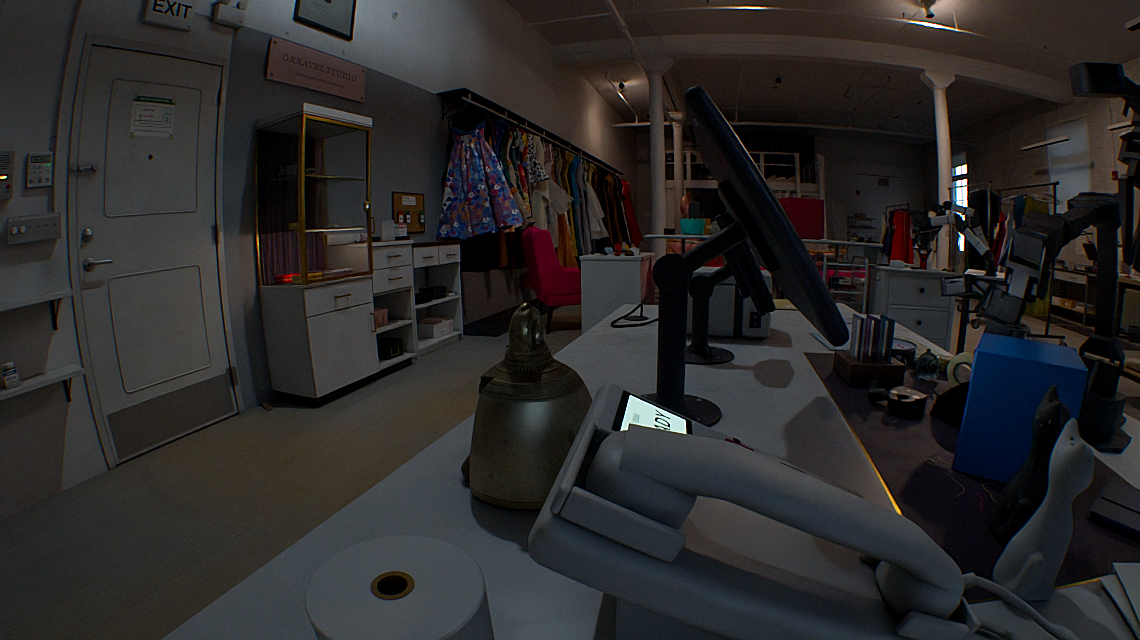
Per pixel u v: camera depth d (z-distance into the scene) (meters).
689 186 11.636
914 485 0.341
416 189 4.146
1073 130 4.932
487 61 5.154
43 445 1.155
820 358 0.764
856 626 0.157
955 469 0.351
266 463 1.857
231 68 2.065
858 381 0.610
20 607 0.555
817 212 3.037
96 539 1.031
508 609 0.243
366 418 2.476
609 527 0.163
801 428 0.485
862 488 0.351
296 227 2.490
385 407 2.656
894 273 2.688
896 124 10.316
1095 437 0.511
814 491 0.174
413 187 4.098
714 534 0.193
